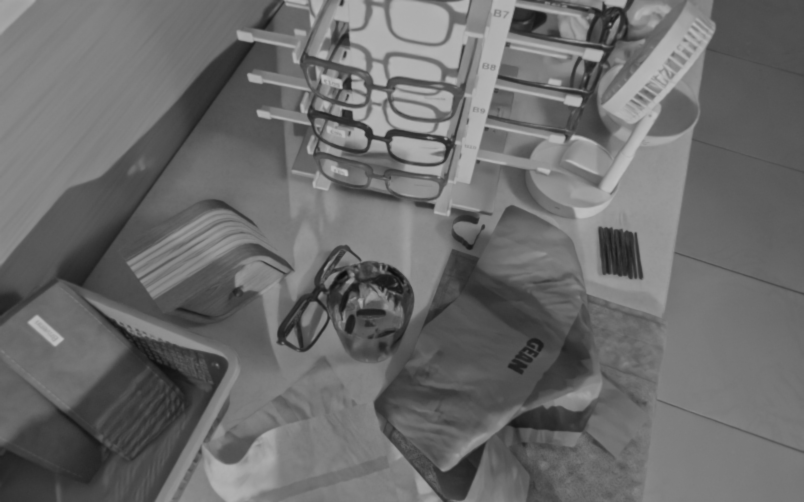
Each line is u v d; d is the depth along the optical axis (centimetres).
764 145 189.0
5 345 49.2
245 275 58.9
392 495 54.1
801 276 165.9
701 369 151.1
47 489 53.6
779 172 183.9
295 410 58.2
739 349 154.3
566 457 56.9
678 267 165.5
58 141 54.1
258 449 53.9
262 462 54.6
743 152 187.2
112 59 57.3
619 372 61.3
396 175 54.3
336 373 60.3
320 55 57.3
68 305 51.5
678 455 140.4
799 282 165.0
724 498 136.1
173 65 67.0
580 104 60.5
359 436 57.0
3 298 54.1
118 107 60.4
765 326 157.9
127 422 54.3
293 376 59.9
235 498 52.4
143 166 67.9
